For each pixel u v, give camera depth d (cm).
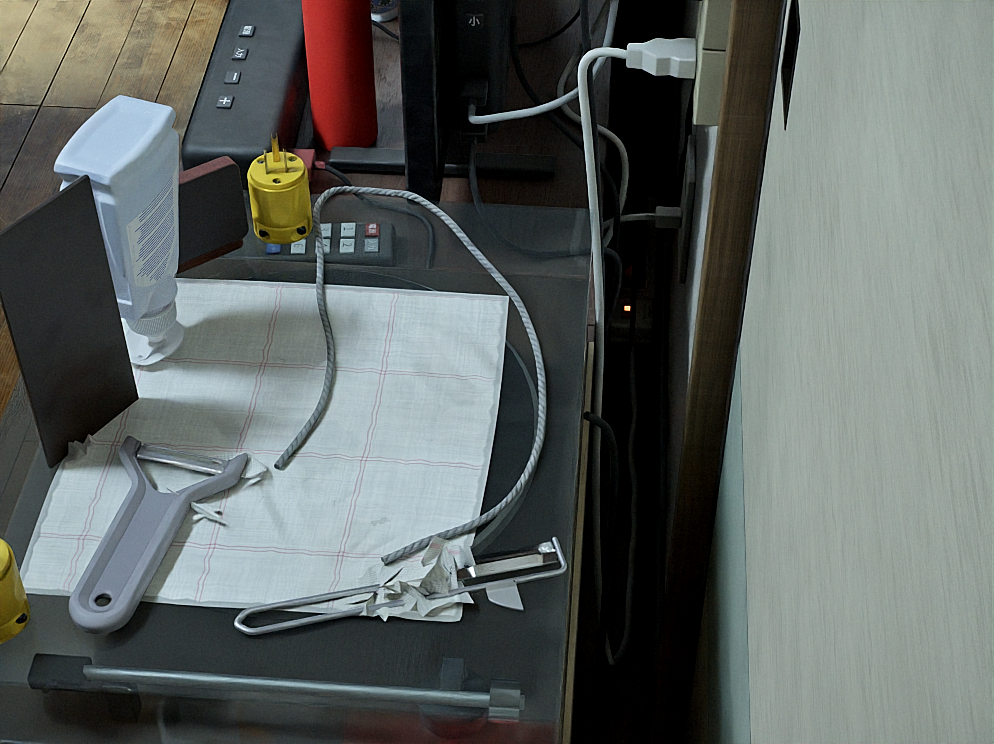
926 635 47.3
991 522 40.5
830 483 68.1
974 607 41.7
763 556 92.1
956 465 44.8
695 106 112.7
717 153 107.2
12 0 246.1
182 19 242.6
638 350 193.6
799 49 89.1
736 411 114.6
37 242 90.8
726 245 112.2
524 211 138.7
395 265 133.9
